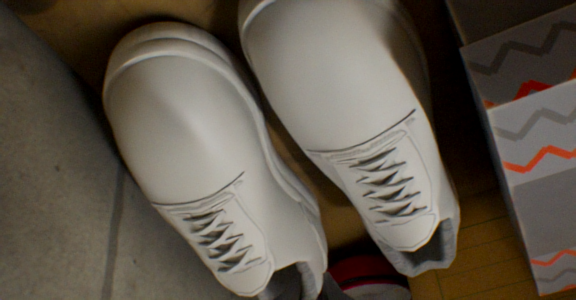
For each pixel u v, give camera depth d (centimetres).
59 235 34.7
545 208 35.8
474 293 52.4
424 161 38.0
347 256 63.2
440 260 47.6
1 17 36.5
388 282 60.1
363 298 64.0
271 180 45.8
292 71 33.4
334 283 24.1
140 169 38.8
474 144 51.8
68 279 34.2
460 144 51.6
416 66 36.3
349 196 40.0
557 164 32.2
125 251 40.5
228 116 37.7
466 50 30.7
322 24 32.5
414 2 38.9
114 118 37.7
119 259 39.6
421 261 48.6
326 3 32.8
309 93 34.0
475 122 49.4
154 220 45.6
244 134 39.1
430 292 54.2
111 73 36.7
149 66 35.4
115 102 37.1
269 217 43.5
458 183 56.5
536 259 41.4
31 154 34.8
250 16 33.9
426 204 39.5
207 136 36.8
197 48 36.6
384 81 34.3
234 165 38.7
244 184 39.9
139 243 42.5
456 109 47.8
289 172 51.2
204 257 44.0
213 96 36.7
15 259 30.9
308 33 32.4
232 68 39.2
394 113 35.5
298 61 33.0
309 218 50.4
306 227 49.5
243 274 43.5
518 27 30.0
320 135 36.2
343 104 34.5
